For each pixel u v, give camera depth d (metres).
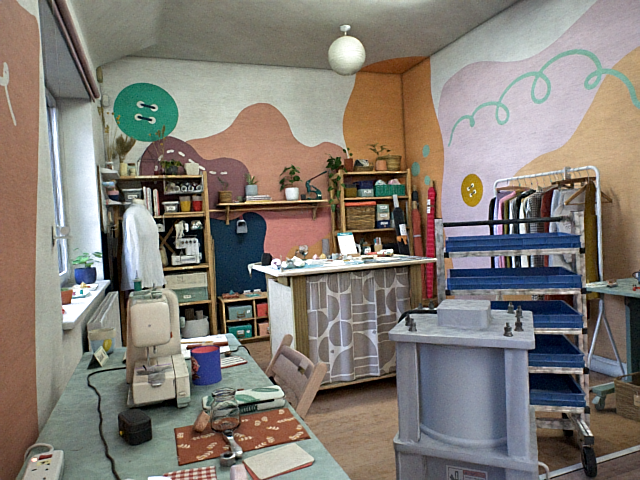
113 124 4.639
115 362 1.714
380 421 2.793
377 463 2.313
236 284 5.099
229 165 5.045
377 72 5.624
